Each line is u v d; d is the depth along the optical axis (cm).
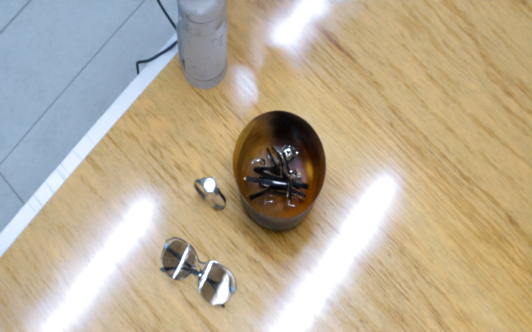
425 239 144.7
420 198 147.8
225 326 137.5
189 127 151.9
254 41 159.6
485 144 152.5
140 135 150.9
